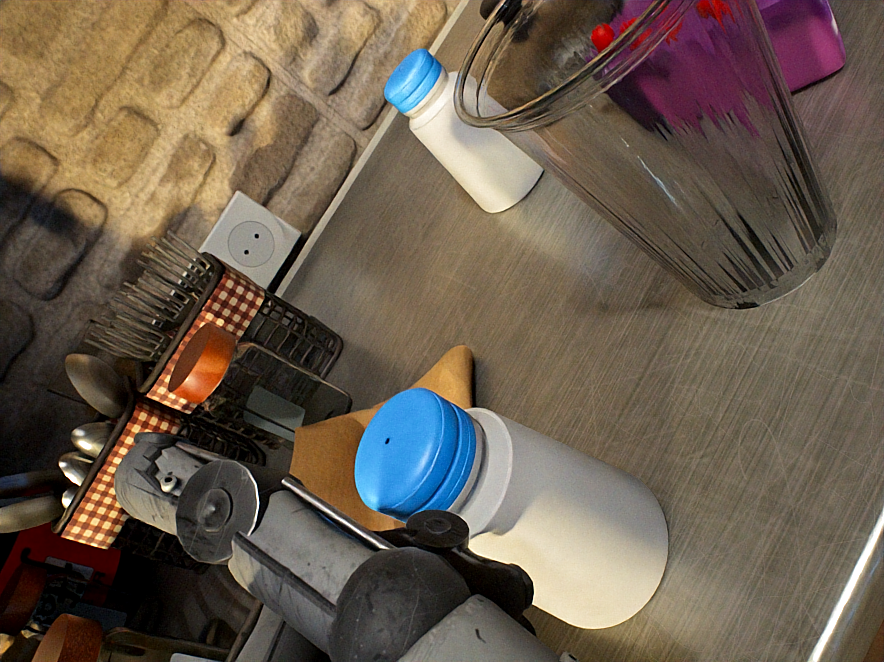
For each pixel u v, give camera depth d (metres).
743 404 0.211
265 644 0.091
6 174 0.520
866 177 0.218
